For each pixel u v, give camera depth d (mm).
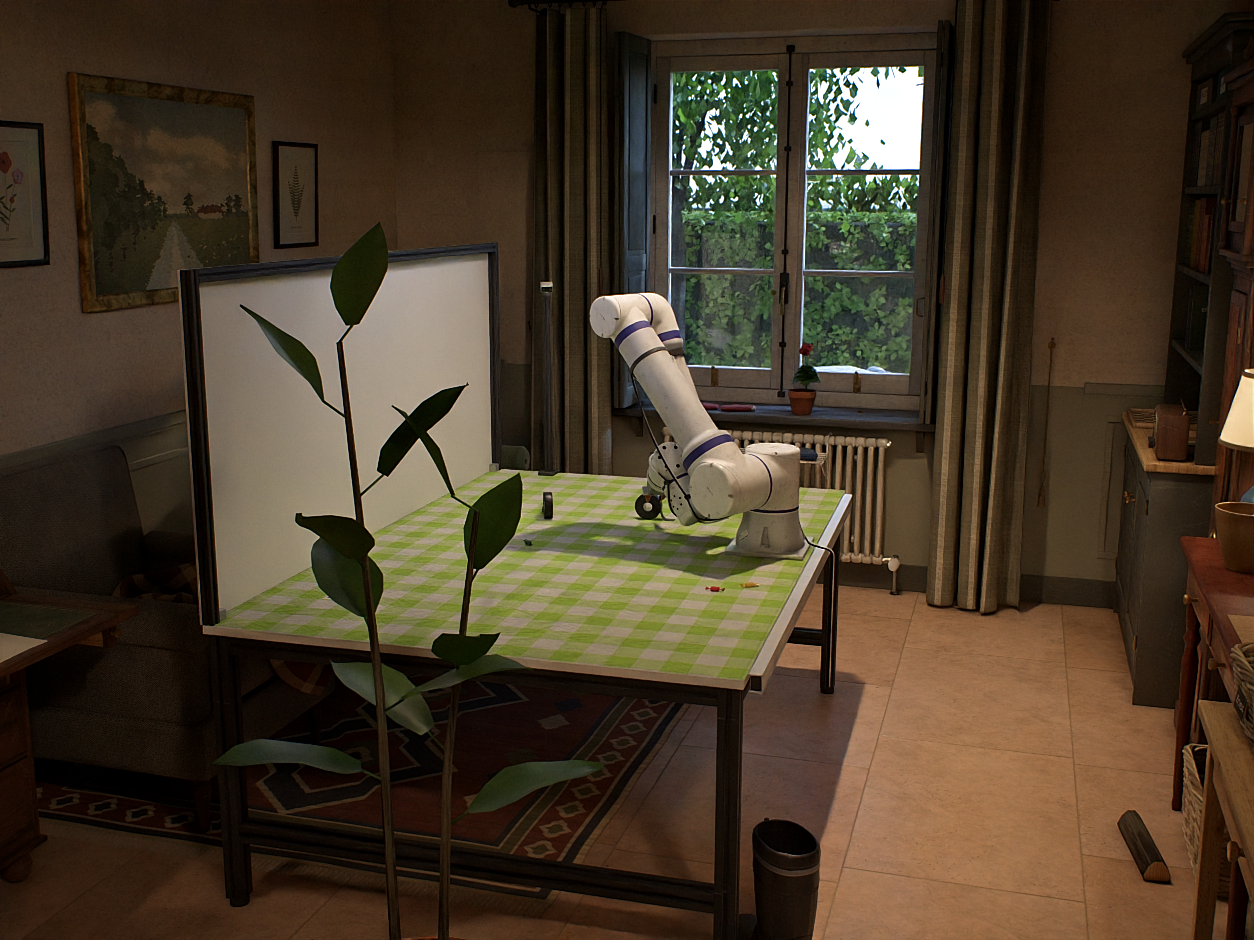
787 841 2896
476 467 4723
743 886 3357
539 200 5893
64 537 3886
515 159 6032
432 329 4285
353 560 2395
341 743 4212
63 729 3634
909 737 4284
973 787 3923
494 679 2934
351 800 3815
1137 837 3516
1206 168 4672
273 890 3331
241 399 3215
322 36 5508
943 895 3316
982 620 5470
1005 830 3657
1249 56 3818
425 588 3403
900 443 5771
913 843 3582
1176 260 5240
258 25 5052
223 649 3115
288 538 3471
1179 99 5194
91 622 3038
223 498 3164
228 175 4878
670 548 3796
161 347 4599
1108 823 3700
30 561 3744
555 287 5808
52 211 4045
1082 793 3885
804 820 3712
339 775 3979
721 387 6170
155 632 3445
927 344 5423
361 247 2020
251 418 3263
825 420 5721
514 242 6110
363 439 3856
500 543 2333
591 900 3288
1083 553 5634
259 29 5060
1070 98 5308
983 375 5349
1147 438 4517
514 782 2406
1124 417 5321
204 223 4760
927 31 5585
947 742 4246
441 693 4637
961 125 5191
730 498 3525
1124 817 3641
